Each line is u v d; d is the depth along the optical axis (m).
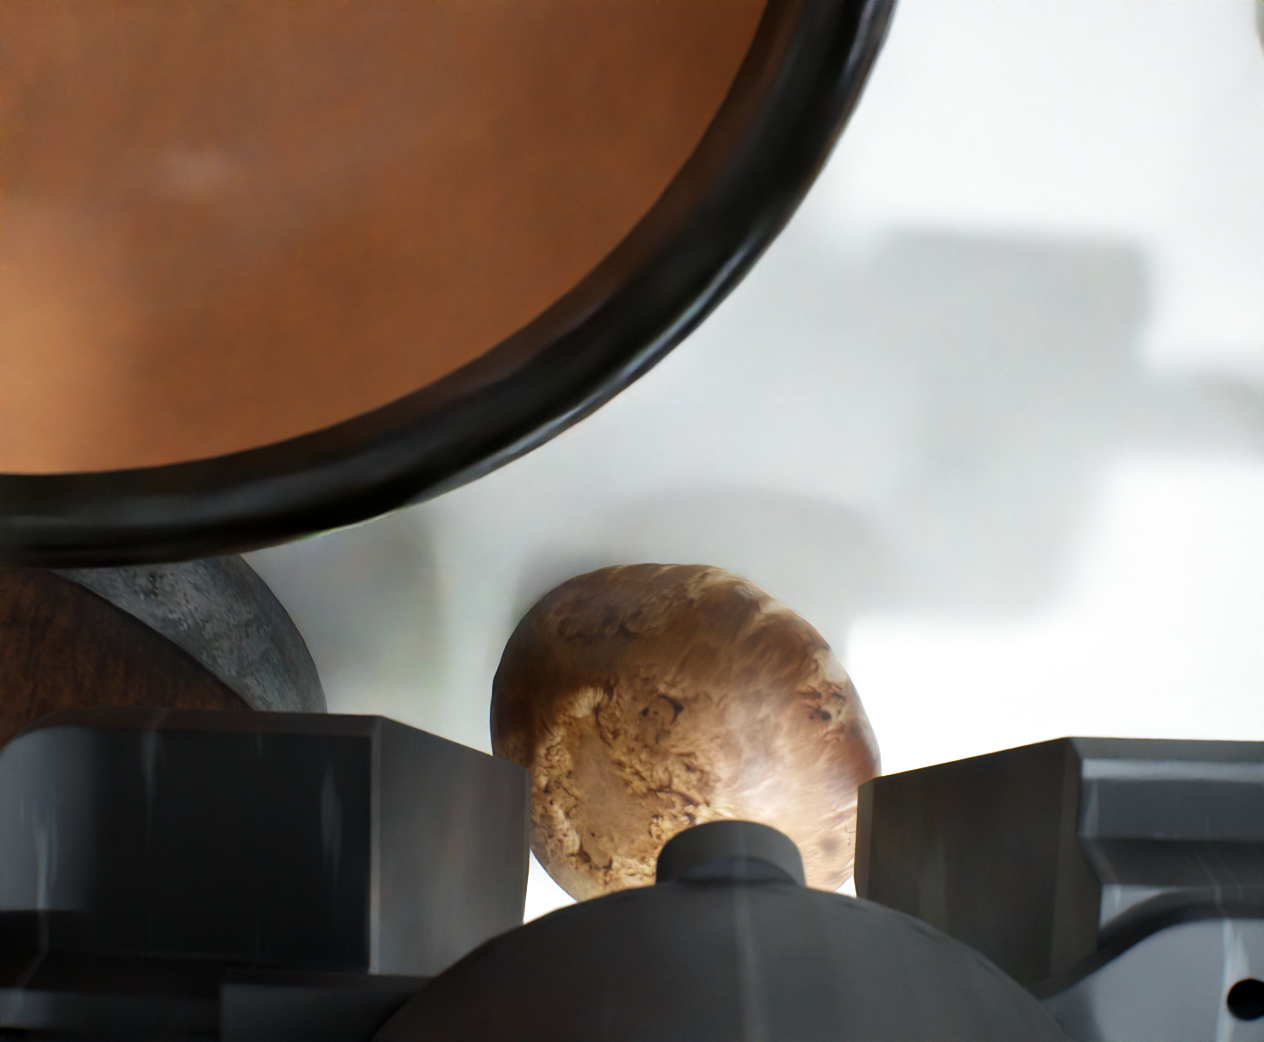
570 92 0.179
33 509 0.195
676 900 0.147
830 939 0.142
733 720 0.260
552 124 0.180
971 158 0.237
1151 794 0.174
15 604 0.249
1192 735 0.299
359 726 0.175
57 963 0.173
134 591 0.264
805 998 0.132
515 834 0.233
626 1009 0.131
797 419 0.265
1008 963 0.193
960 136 0.235
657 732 0.262
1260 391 0.257
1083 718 0.299
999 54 0.228
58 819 0.174
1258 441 0.262
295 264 0.194
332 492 0.188
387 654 0.300
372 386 0.188
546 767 0.272
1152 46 0.226
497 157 0.184
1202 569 0.277
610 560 0.284
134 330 0.198
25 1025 0.169
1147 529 0.273
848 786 0.263
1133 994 0.162
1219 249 0.243
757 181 0.162
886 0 0.151
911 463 0.269
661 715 0.262
